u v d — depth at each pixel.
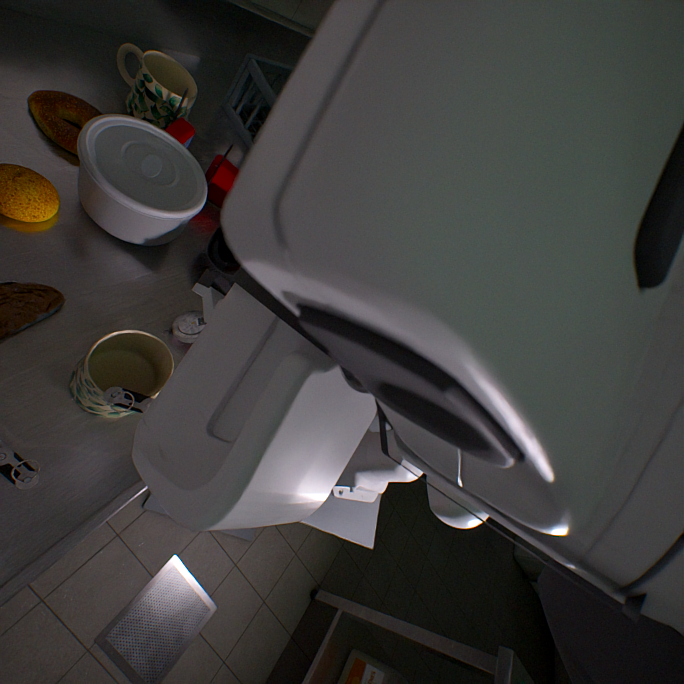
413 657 1.640
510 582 2.491
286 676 1.211
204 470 0.096
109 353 0.412
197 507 0.087
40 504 0.335
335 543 1.535
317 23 0.845
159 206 0.415
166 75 0.543
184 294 0.515
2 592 0.296
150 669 0.963
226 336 0.125
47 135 0.445
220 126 0.688
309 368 0.088
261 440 0.084
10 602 0.826
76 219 0.442
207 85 0.699
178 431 0.114
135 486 0.388
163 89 0.494
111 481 0.380
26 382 0.357
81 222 0.445
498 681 0.786
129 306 0.454
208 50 0.709
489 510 0.066
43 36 0.489
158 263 0.502
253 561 1.258
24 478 0.330
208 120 0.669
